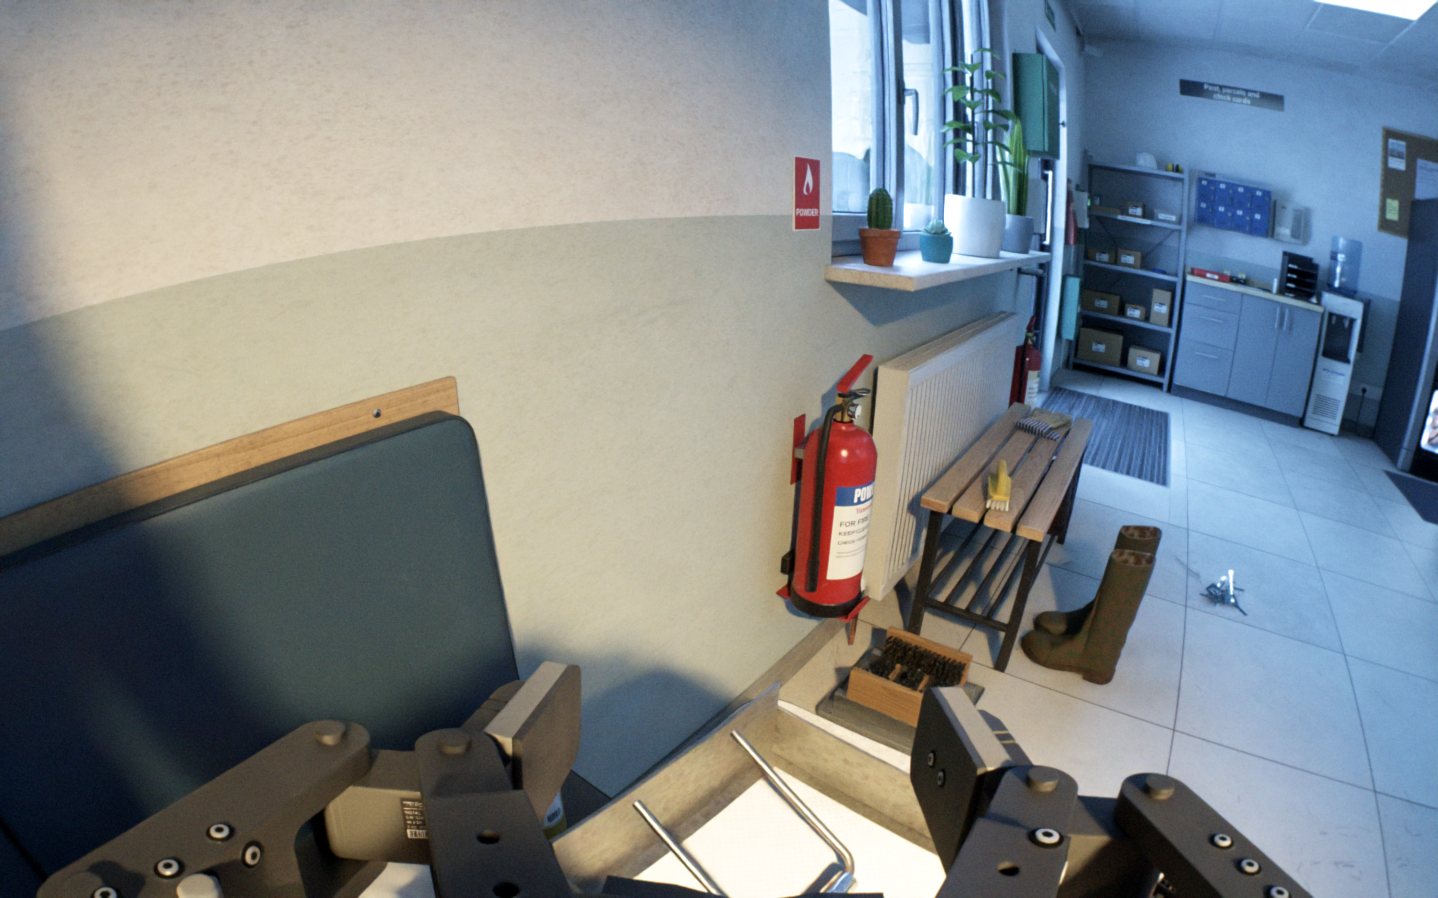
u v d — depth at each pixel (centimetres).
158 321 45.5
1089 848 6.7
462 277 69.1
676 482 106.0
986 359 198.5
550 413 83.3
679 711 123.9
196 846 5.1
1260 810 89.2
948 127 166.6
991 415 219.7
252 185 49.1
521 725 9.9
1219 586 171.8
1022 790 7.5
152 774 44.3
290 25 46.4
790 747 42.9
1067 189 349.8
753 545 129.3
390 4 53.0
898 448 151.2
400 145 59.3
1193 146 355.1
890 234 125.8
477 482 70.8
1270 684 124.0
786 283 117.4
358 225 58.4
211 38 41.3
